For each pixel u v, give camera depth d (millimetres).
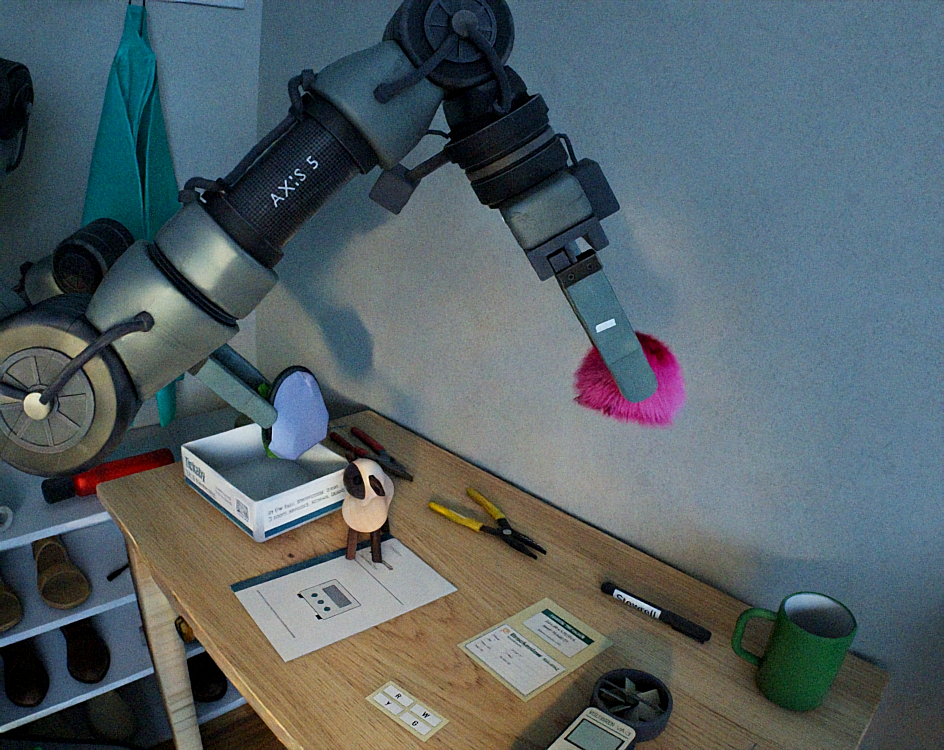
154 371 356
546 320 917
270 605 687
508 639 674
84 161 1136
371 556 793
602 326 409
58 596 1067
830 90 599
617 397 457
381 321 1177
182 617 730
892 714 651
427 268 1067
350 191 1175
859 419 643
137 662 1203
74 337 328
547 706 589
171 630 947
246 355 1527
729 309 727
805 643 562
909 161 561
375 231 1144
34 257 1120
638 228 790
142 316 335
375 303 1180
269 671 598
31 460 335
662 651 669
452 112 403
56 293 629
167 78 1201
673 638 690
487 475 1019
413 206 1064
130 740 1215
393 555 799
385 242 1130
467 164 400
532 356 946
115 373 340
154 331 343
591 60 786
